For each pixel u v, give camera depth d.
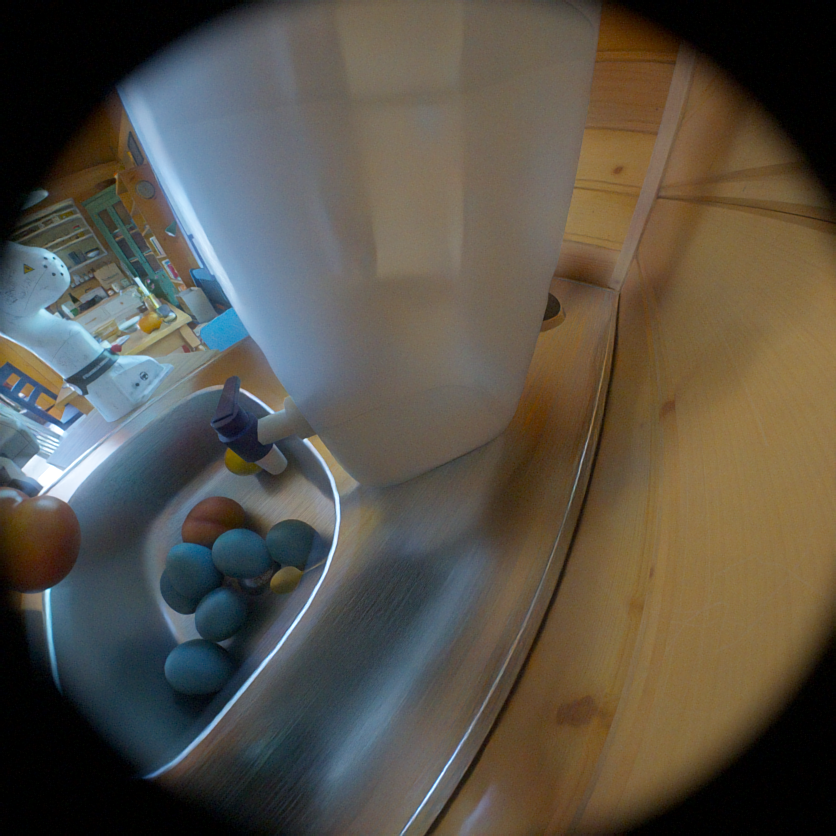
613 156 0.315
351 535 0.172
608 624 0.075
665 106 0.217
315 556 0.267
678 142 0.216
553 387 0.265
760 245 0.058
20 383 0.819
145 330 0.951
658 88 0.206
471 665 0.116
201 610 0.194
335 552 0.164
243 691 0.103
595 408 0.238
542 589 0.139
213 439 0.359
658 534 0.076
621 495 0.123
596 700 0.055
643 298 0.242
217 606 0.200
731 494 0.050
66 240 1.353
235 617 0.208
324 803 0.068
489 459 0.209
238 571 0.220
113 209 1.451
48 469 1.293
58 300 1.501
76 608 0.137
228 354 0.374
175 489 0.325
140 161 1.202
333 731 0.093
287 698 0.103
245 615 0.223
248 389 0.300
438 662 0.118
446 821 0.061
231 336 1.335
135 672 0.139
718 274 0.089
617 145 0.299
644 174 0.307
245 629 0.230
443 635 0.128
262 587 0.264
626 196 0.349
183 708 0.141
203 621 0.188
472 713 0.099
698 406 0.082
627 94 0.235
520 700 0.094
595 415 0.231
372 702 0.105
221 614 0.198
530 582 0.144
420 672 0.115
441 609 0.138
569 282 0.492
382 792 0.074
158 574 0.259
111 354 0.392
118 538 0.237
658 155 0.268
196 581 0.204
